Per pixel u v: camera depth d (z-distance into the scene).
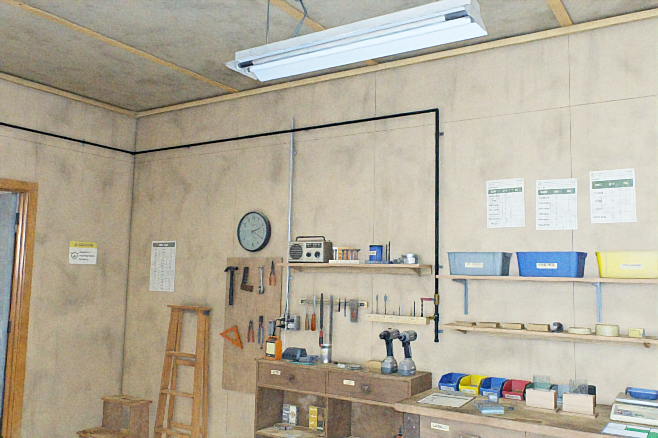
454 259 3.245
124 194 5.108
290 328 4.041
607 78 3.125
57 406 4.518
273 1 3.020
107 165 4.974
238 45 3.647
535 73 3.337
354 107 3.987
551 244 3.200
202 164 4.736
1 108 4.241
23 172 4.360
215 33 3.471
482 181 3.447
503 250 3.340
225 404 4.360
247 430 4.224
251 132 4.479
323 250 3.842
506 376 3.264
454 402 2.930
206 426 4.399
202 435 4.374
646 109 3.009
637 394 2.720
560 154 3.220
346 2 3.039
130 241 5.132
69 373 4.612
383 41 2.564
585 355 3.054
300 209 4.154
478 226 3.434
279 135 4.325
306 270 4.051
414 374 3.396
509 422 2.603
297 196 4.180
